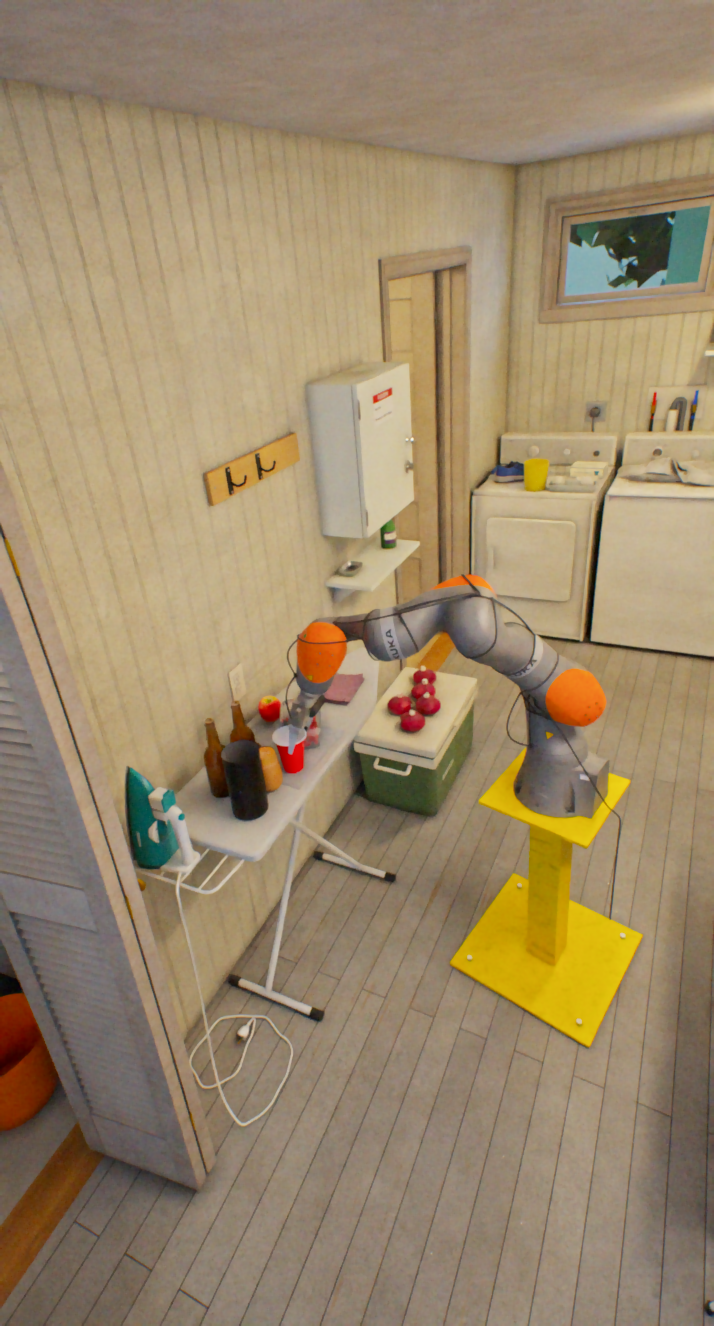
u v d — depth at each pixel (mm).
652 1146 1982
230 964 2521
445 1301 1746
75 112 1495
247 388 2114
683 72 1988
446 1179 1947
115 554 1734
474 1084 2141
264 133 2036
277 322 2206
